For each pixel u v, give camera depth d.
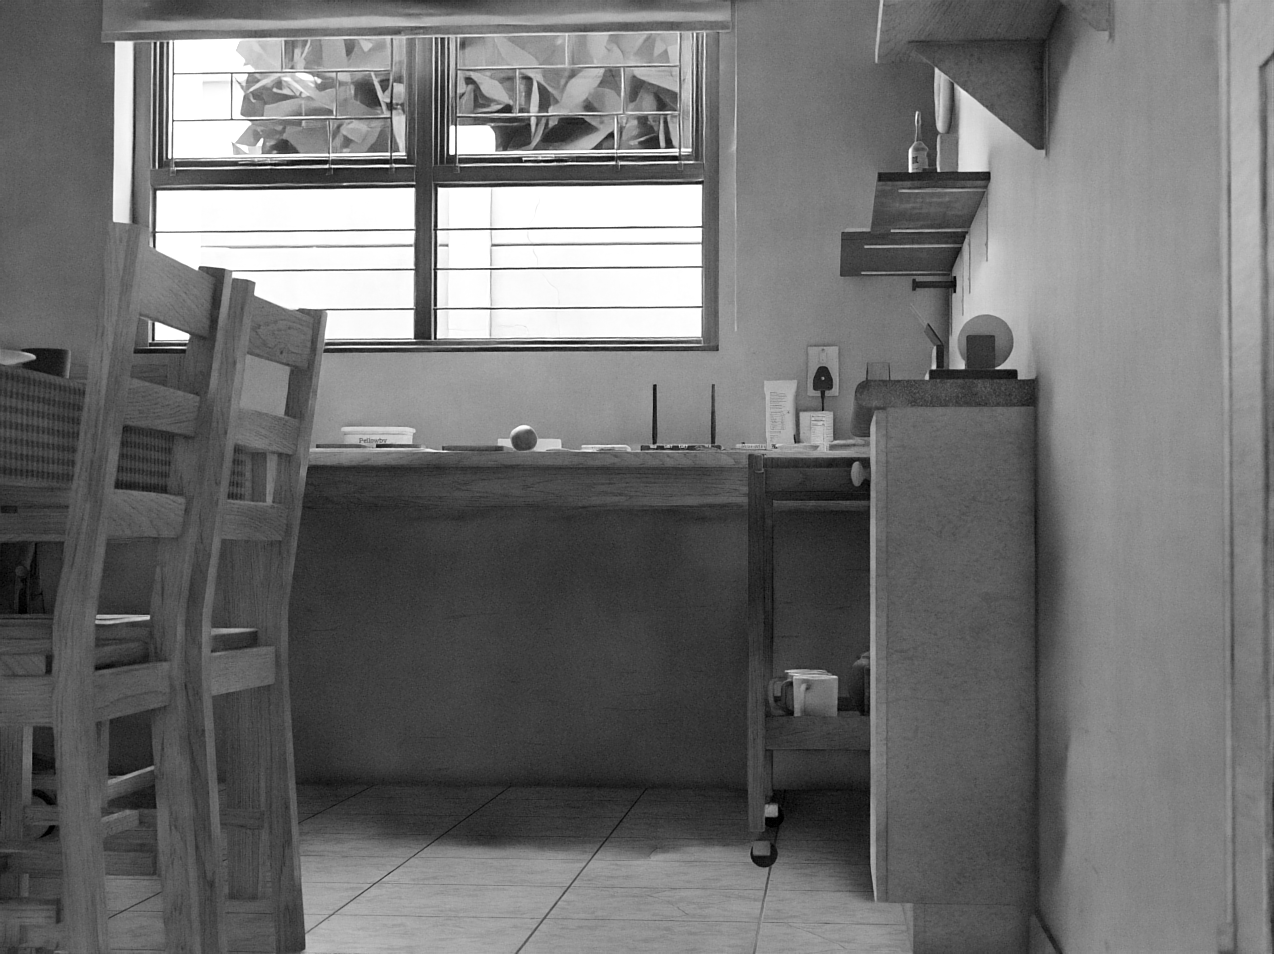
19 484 2.572
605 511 5.367
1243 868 1.549
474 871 3.906
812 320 5.339
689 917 3.416
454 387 5.411
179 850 2.645
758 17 5.378
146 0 5.497
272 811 3.097
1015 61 2.906
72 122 5.520
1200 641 1.716
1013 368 3.454
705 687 5.330
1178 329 1.824
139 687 2.528
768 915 3.437
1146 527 2.008
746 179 5.366
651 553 5.353
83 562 2.309
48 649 2.411
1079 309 2.545
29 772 3.185
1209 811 1.675
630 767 5.339
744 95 5.374
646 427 5.365
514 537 5.384
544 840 4.336
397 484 4.877
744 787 5.313
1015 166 3.418
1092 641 2.419
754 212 5.361
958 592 3.058
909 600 3.064
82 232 5.507
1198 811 1.725
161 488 2.844
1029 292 3.179
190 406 2.625
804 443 5.020
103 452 2.312
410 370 5.422
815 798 5.107
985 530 3.058
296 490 3.110
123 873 2.658
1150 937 1.982
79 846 2.298
